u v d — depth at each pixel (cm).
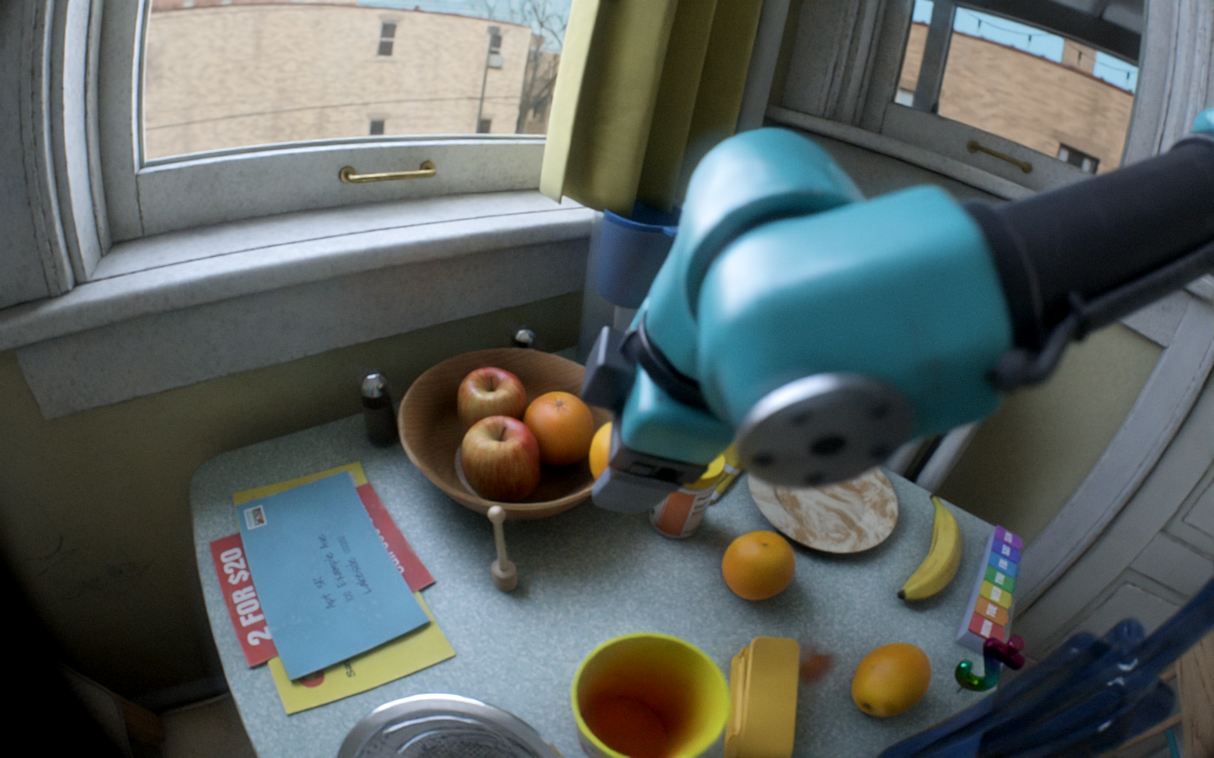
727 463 50.2
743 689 23.7
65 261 13.6
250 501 26.1
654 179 55.6
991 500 65.4
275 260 30.8
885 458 11.8
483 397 40.5
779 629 31.1
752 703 21.3
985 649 22.0
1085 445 53.1
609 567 35.0
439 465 37.9
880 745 19.6
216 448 31.4
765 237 13.5
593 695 21.1
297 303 35.7
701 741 14.8
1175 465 40.3
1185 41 32.3
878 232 11.6
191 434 28.5
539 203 61.5
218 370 29.6
